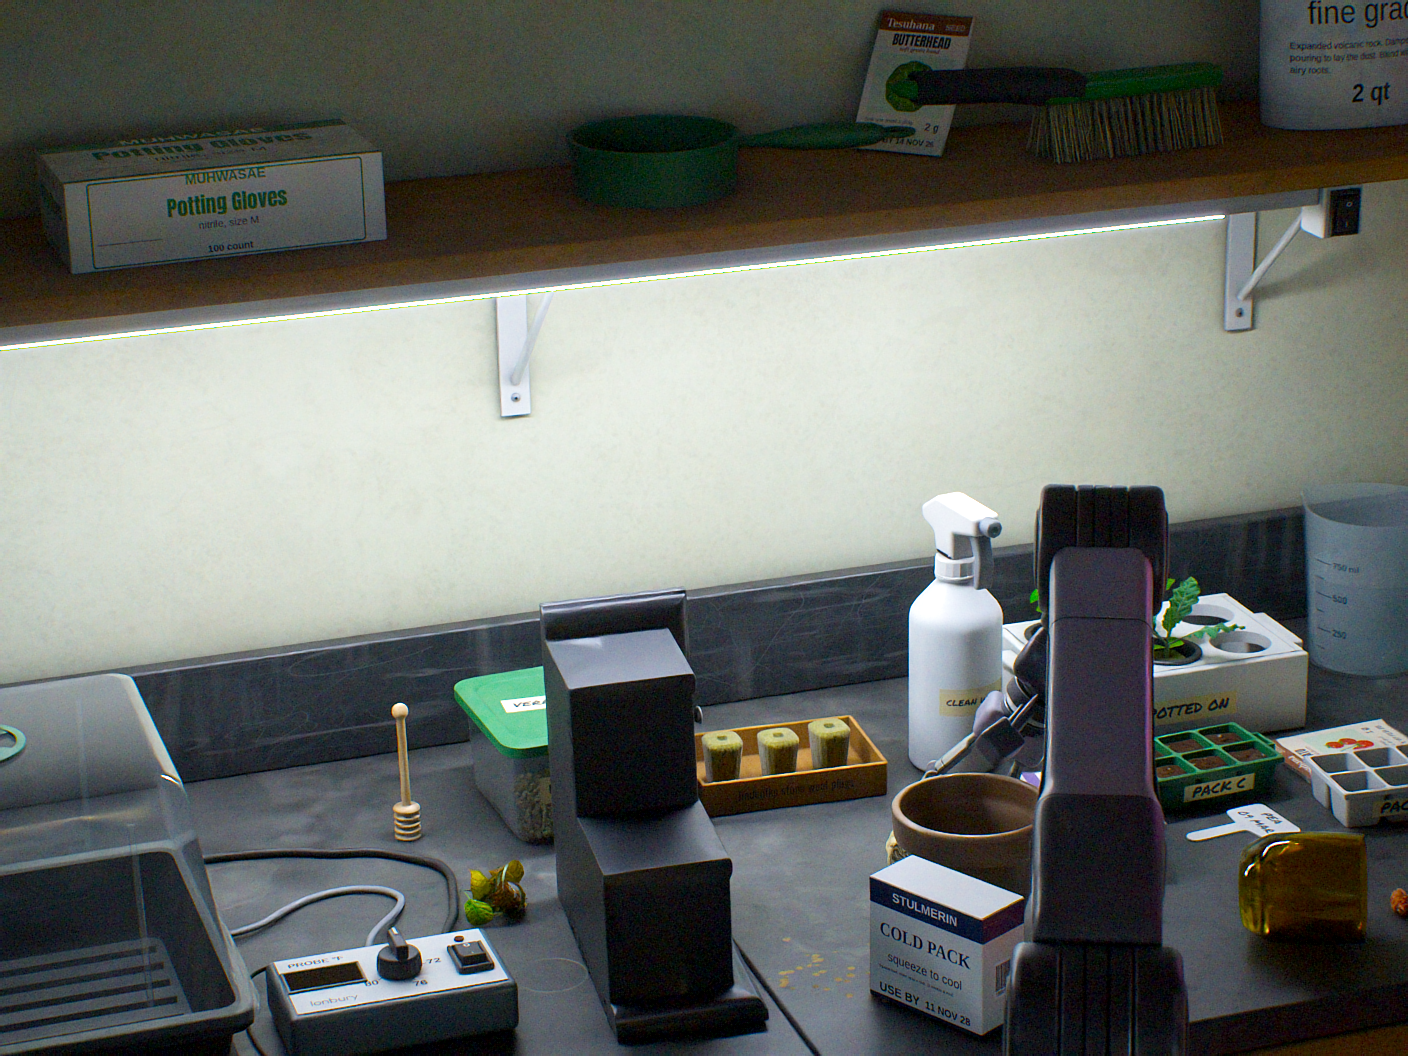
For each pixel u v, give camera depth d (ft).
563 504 8.736
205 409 8.335
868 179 8.194
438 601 8.712
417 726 8.727
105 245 7.500
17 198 8.010
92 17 7.926
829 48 8.557
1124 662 6.295
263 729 8.589
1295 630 9.427
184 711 8.502
